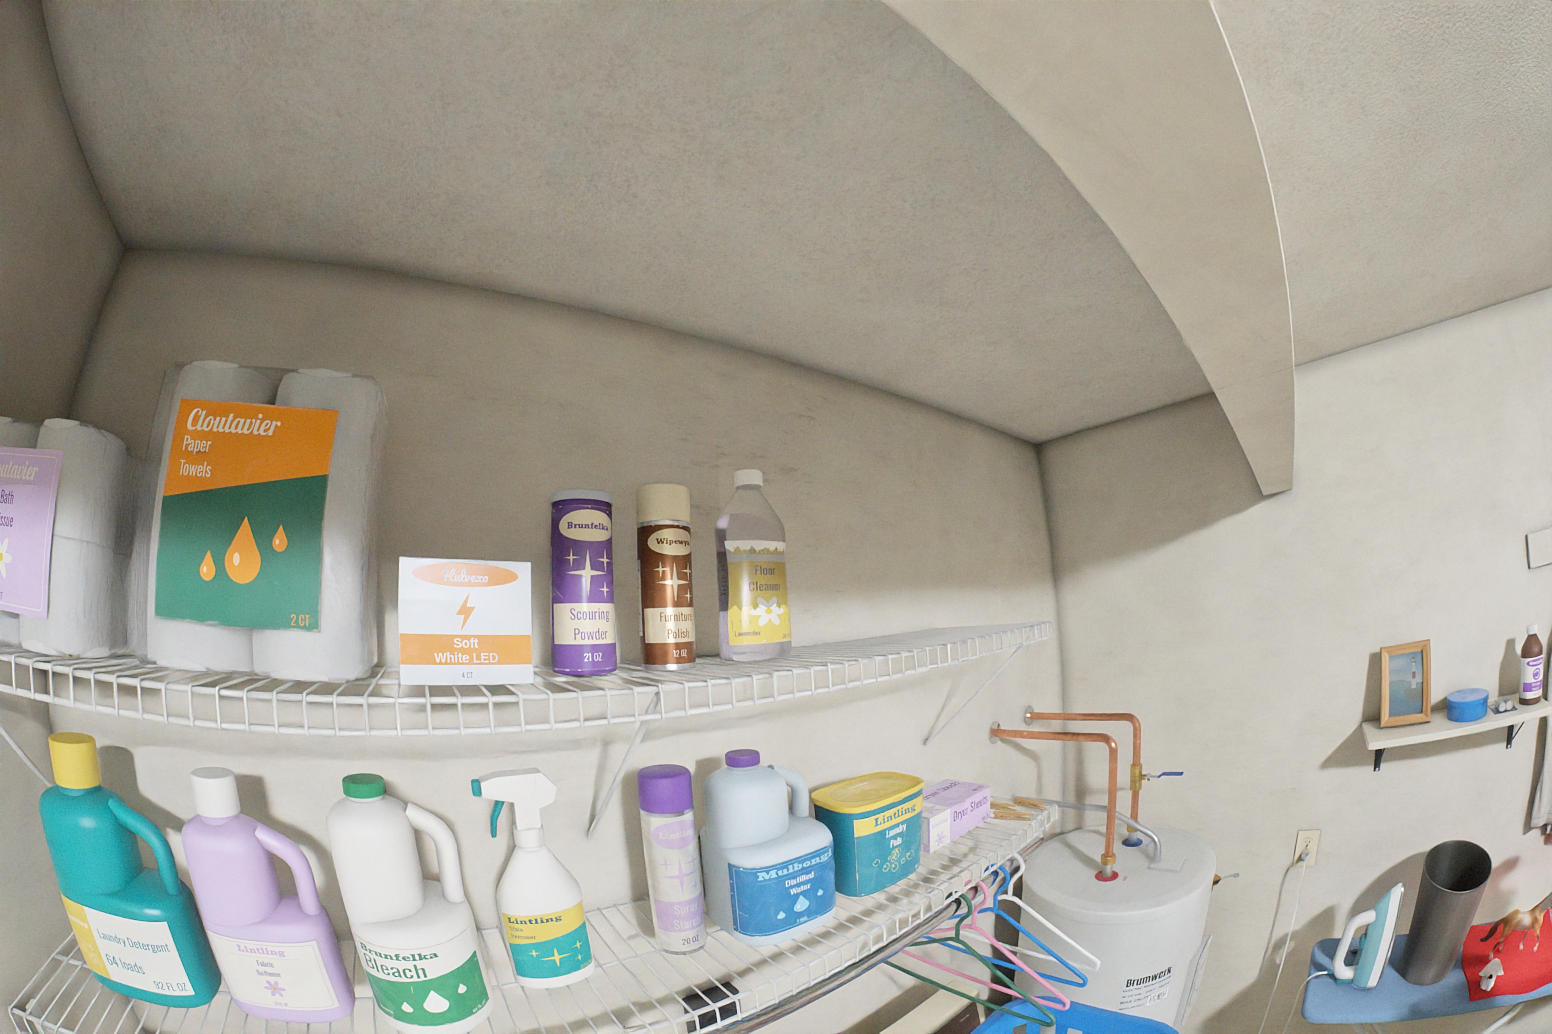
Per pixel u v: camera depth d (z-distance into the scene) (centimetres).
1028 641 86.7
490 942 51.6
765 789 60.0
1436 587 63.6
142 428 35.9
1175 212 18.8
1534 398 36.3
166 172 27.0
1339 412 89.4
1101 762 138.3
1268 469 75.7
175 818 29.9
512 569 46.0
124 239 30.7
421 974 29.7
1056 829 141.7
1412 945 31.4
